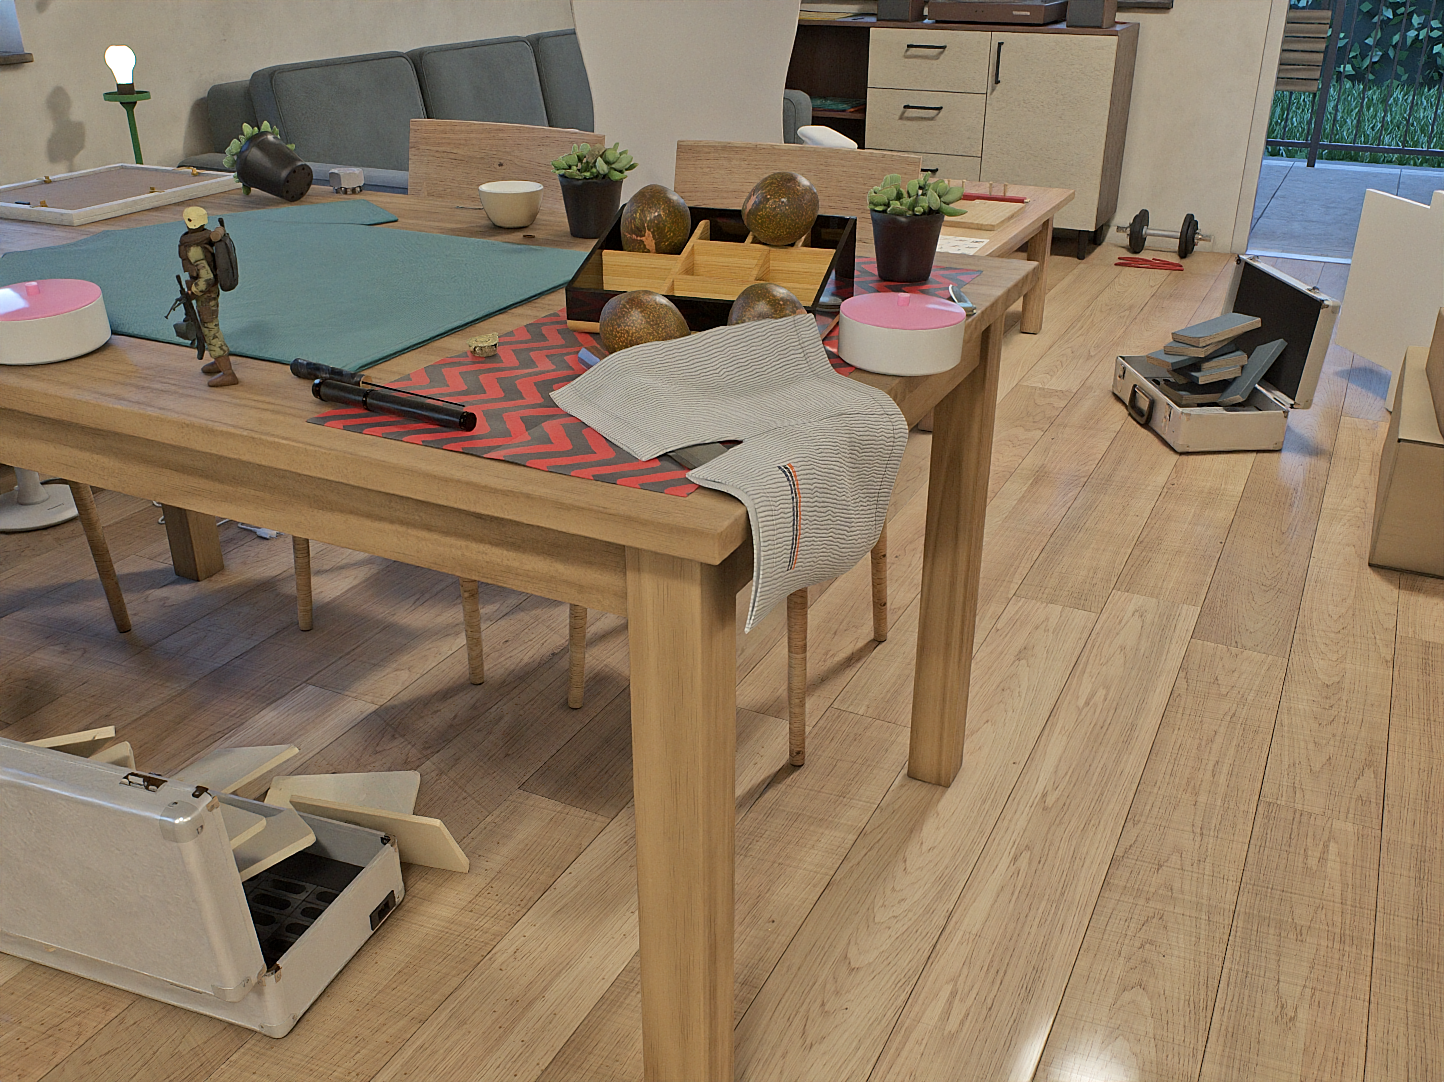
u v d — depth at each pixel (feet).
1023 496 9.419
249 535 8.815
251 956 4.570
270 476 3.810
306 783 6.213
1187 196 16.262
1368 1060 4.762
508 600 7.975
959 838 5.913
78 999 5.026
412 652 7.409
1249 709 6.879
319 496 3.751
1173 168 16.209
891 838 5.913
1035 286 12.895
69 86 9.962
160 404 3.801
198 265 3.771
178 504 4.046
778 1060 4.762
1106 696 6.993
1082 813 6.078
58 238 5.779
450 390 3.902
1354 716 6.824
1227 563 8.442
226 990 4.509
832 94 17.629
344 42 12.420
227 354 3.933
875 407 3.787
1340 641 7.532
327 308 4.685
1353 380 11.799
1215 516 9.106
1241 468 9.903
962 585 5.790
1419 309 10.590
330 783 6.213
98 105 10.213
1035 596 8.027
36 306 4.109
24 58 9.493
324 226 5.937
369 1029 4.892
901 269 5.033
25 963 5.200
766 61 8.900
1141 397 10.827
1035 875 5.684
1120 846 5.862
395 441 3.533
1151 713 6.844
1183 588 8.125
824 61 17.505
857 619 7.766
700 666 3.325
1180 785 6.275
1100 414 10.982
